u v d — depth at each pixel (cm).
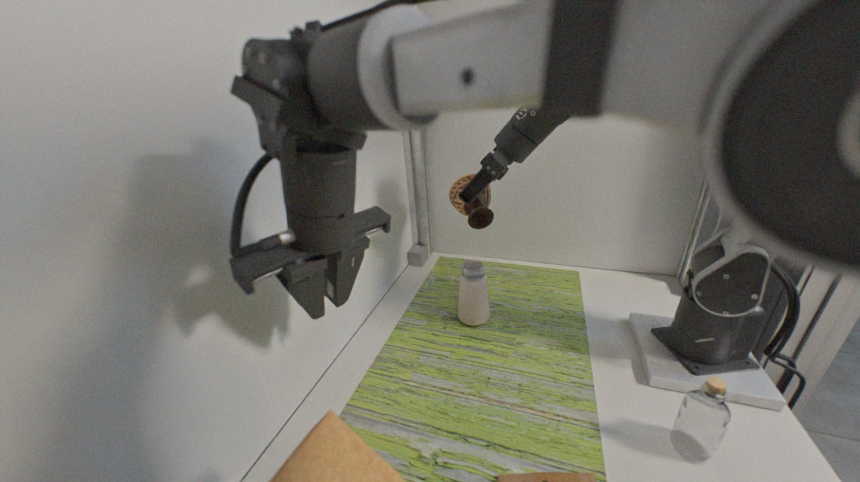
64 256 21.2
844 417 111.8
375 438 39.6
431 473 35.7
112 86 22.8
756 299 37.3
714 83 8.6
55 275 20.8
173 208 27.2
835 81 5.7
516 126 45.5
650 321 53.0
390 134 63.5
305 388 45.4
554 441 38.1
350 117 18.2
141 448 26.4
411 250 76.6
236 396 34.7
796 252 6.9
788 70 6.0
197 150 28.7
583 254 71.4
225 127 31.0
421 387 45.9
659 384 43.5
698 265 42.7
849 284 80.5
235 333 33.9
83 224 21.9
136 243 24.9
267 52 18.5
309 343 45.4
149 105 25.0
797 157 6.3
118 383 24.6
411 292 67.3
